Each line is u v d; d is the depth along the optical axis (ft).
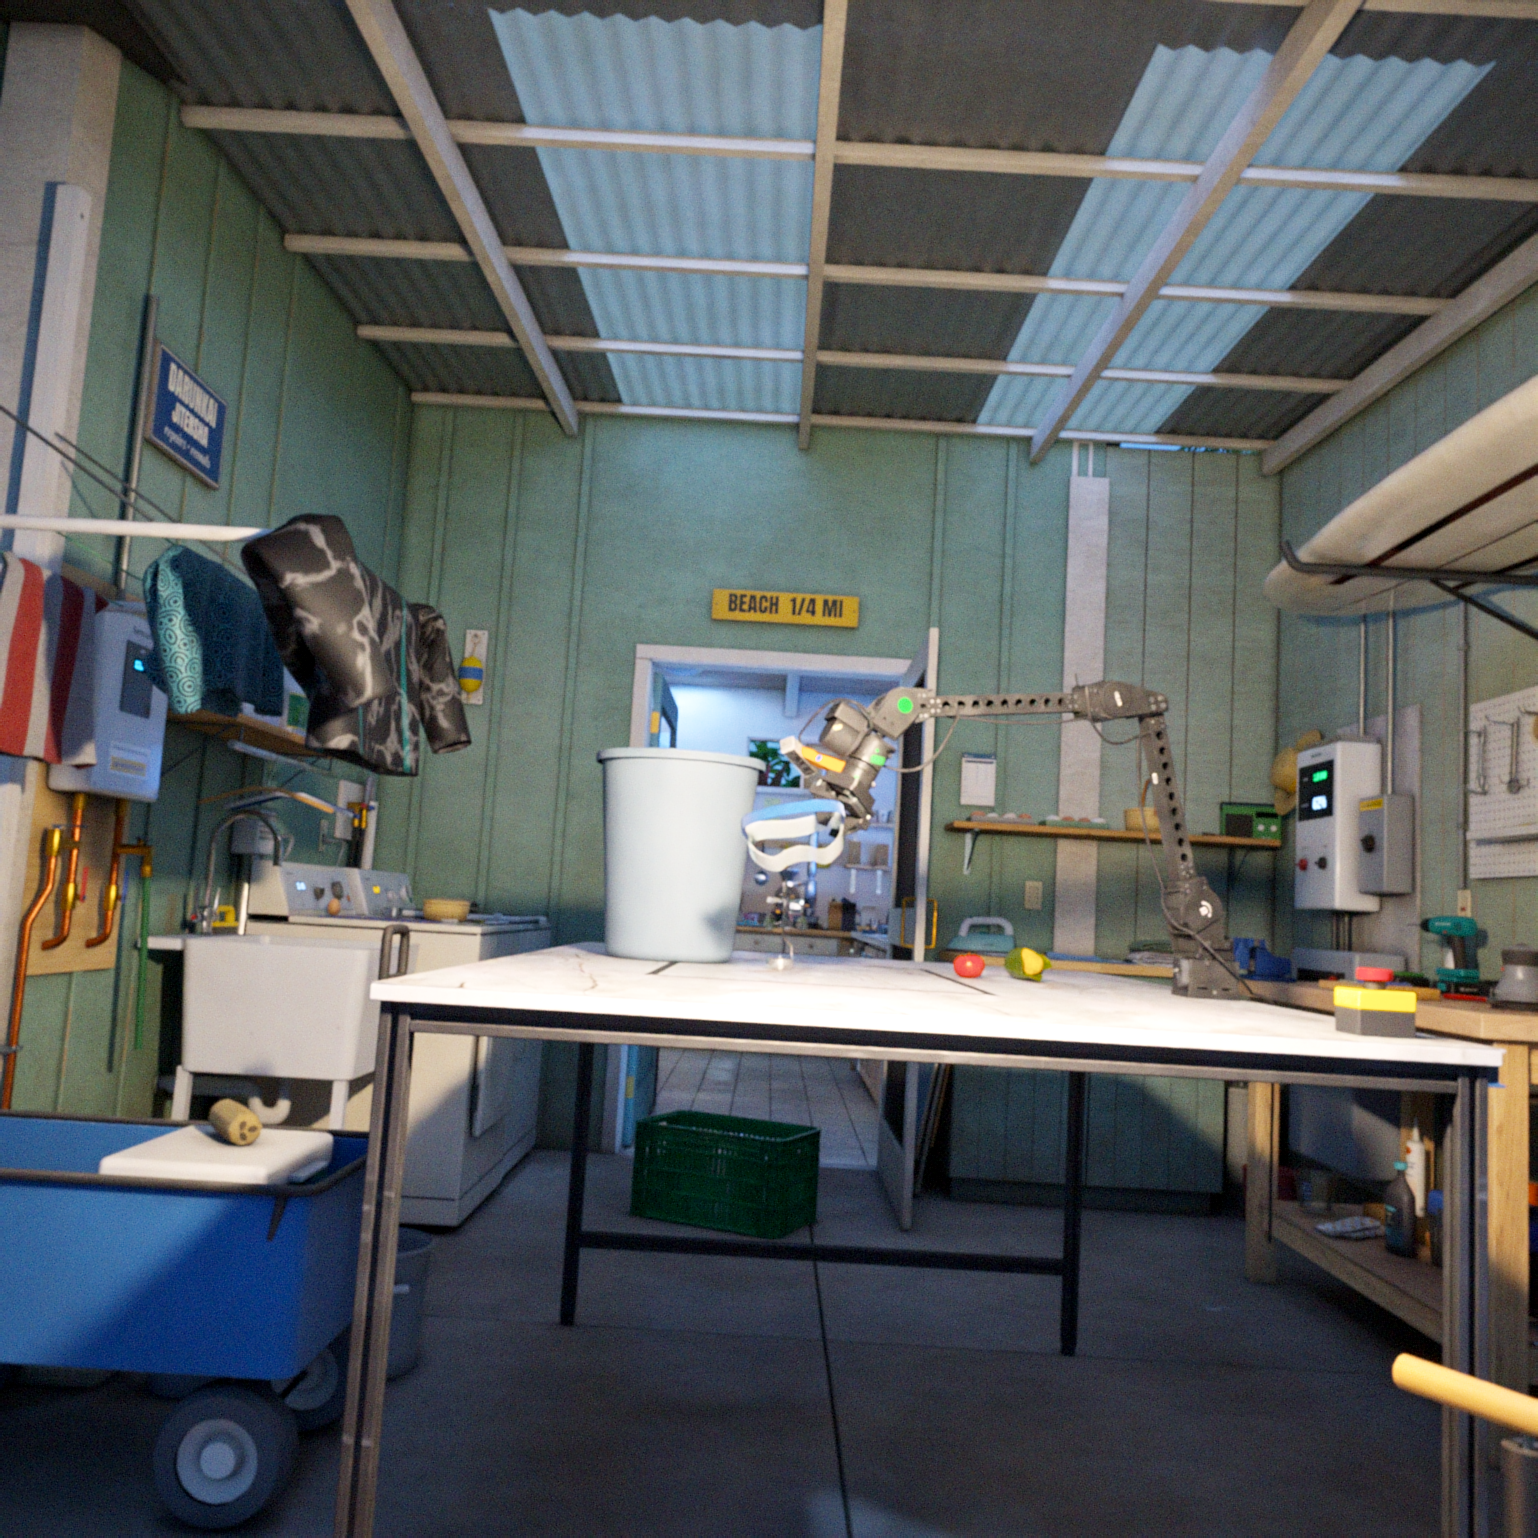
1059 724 18.720
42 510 9.407
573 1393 9.246
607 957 8.392
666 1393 9.350
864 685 33.985
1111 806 18.597
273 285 13.916
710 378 17.782
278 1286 7.053
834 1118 22.365
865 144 11.550
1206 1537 7.611
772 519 19.039
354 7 9.305
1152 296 13.270
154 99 11.190
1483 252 13.011
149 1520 7.073
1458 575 11.664
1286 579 12.627
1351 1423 9.559
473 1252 12.712
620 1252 13.028
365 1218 4.905
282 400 14.269
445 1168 13.309
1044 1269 10.776
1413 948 14.296
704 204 12.955
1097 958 17.062
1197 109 10.803
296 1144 8.043
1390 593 12.743
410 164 12.514
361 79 11.121
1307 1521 7.900
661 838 8.210
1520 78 10.153
